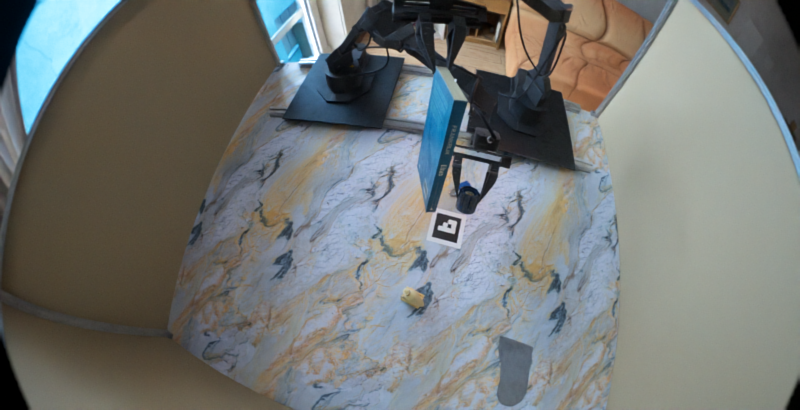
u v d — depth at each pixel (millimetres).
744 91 154
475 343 598
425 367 578
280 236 701
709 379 188
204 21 510
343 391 553
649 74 520
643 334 466
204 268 660
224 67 686
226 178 775
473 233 703
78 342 172
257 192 753
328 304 635
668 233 457
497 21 2205
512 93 841
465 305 634
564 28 440
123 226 411
